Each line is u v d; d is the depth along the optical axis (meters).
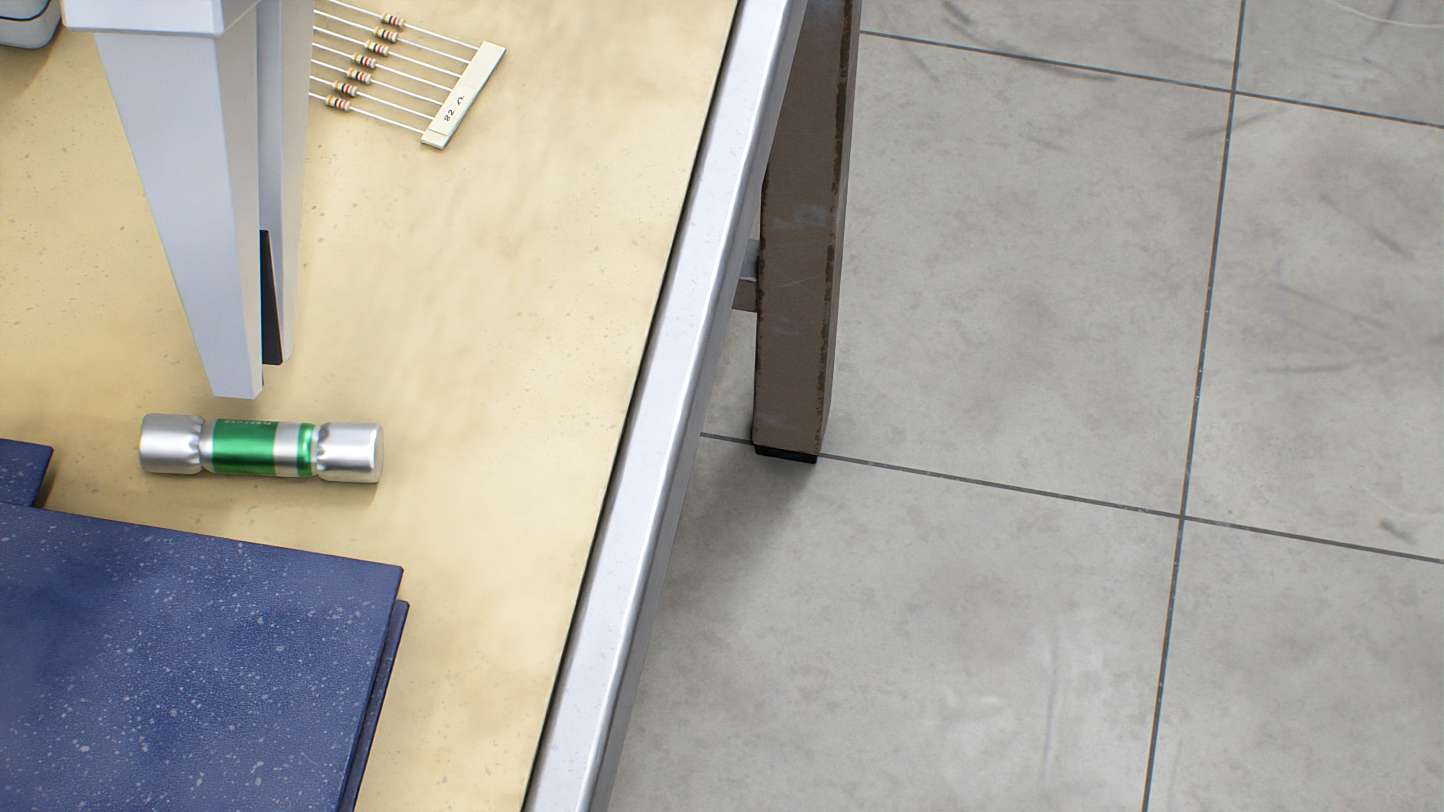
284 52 0.567
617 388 0.622
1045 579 1.528
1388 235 1.672
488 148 0.661
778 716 1.477
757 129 0.667
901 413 1.591
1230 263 1.657
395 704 0.575
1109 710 1.482
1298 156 1.707
